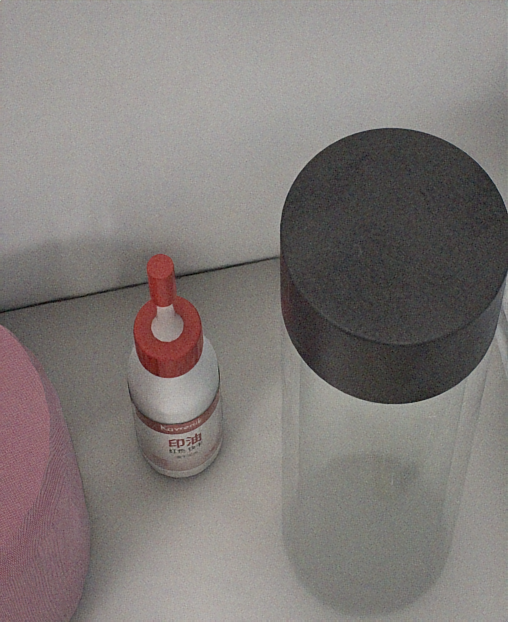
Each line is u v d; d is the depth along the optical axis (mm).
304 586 554
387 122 571
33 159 545
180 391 529
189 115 544
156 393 530
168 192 578
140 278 619
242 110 548
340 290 400
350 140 424
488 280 401
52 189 561
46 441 483
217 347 604
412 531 563
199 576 556
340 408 589
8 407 490
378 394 414
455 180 417
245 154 569
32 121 529
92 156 551
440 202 413
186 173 571
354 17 520
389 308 397
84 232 587
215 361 540
